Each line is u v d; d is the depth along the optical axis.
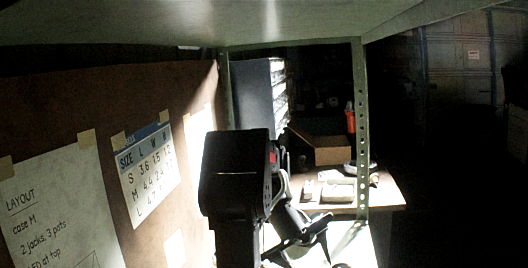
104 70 0.452
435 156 4.042
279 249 0.629
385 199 1.095
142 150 0.557
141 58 0.597
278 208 0.639
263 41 0.929
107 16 0.270
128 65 0.520
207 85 0.910
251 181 0.399
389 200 1.083
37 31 0.250
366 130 0.992
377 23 0.581
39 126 0.319
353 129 1.703
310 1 0.333
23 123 0.293
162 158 0.631
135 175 0.529
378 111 4.643
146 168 0.567
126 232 0.484
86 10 0.227
